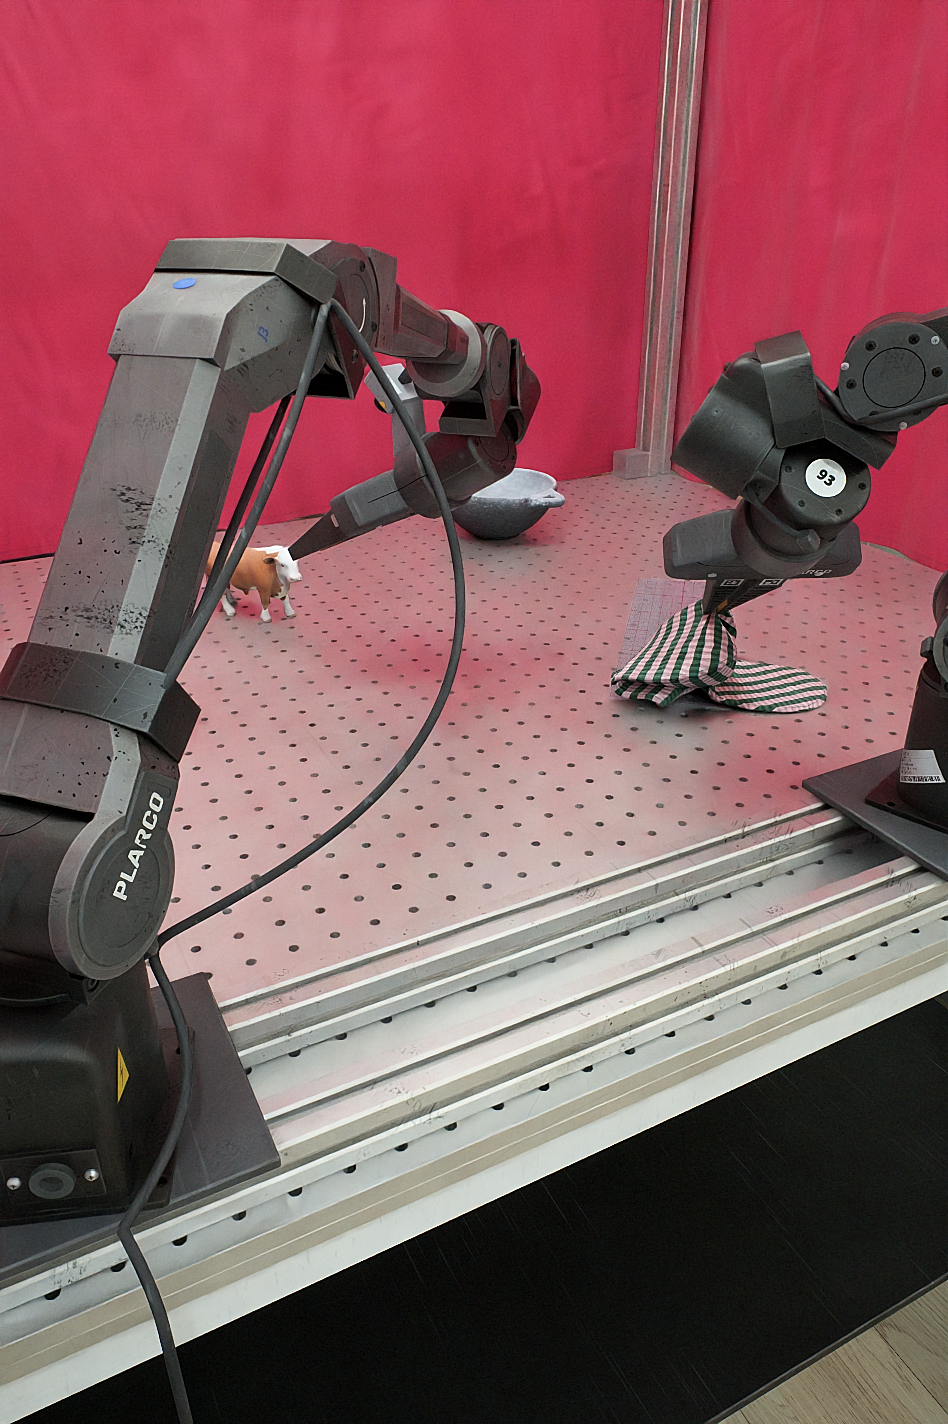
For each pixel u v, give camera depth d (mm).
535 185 1313
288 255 435
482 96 1236
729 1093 1147
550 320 1396
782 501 587
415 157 1227
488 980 565
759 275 1310
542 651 960
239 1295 455
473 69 1217
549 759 780
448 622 1025
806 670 918
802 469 588
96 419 1184
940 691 600
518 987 560
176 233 1147
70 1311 401
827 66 1141
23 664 387
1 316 1106
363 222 1230
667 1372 879
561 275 1376
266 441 500
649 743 801
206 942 595
